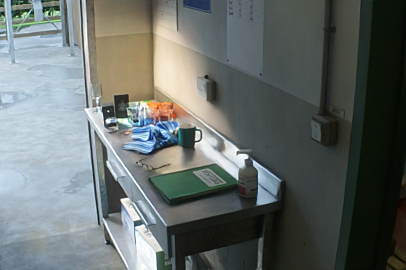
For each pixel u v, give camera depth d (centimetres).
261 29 179.5
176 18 255.4
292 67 164.9
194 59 243.0
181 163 214.4
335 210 153.7
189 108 259.0
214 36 217.8
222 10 206.6
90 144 319.6
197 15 231.6
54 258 300.1
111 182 320.0
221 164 213.2
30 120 553.9
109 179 318.8
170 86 281.6
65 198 376.5
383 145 141.9
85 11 279.4
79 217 349.5
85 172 421.8
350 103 139.7
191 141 230.7
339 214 152.0
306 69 157.5
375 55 129.7
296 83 164.2
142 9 291.8
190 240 179.3
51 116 566.6
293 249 181.3
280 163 181.7
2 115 573.1
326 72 145.2
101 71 293.9
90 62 289.4
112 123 257.6
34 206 363.4
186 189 187.3
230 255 237.4
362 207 146.6
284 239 186.6
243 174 181.5
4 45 1047.5
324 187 157.8
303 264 175.9
